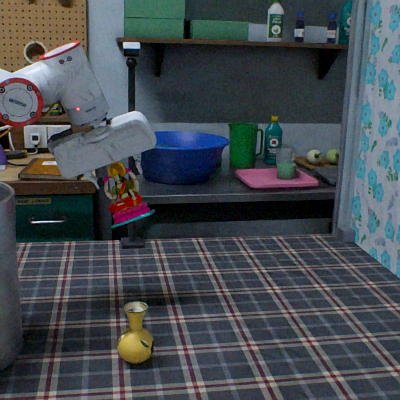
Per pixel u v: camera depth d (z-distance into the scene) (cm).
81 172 110.0
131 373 91.6
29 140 210.6
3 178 172.1
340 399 86.0
